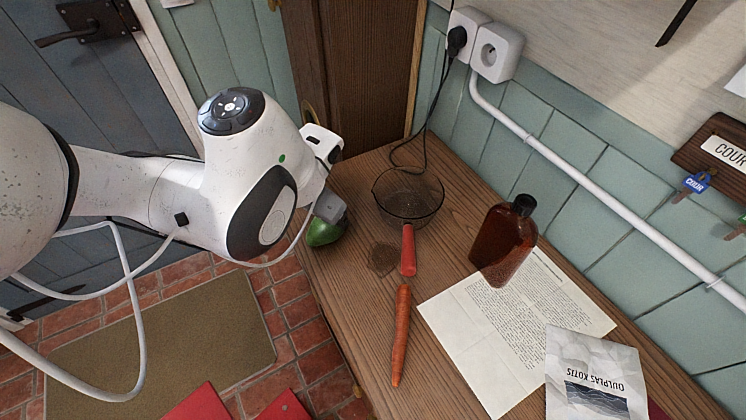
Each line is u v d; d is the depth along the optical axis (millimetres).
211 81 1076
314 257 666
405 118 1001
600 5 468
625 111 494
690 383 538
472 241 697
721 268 459
